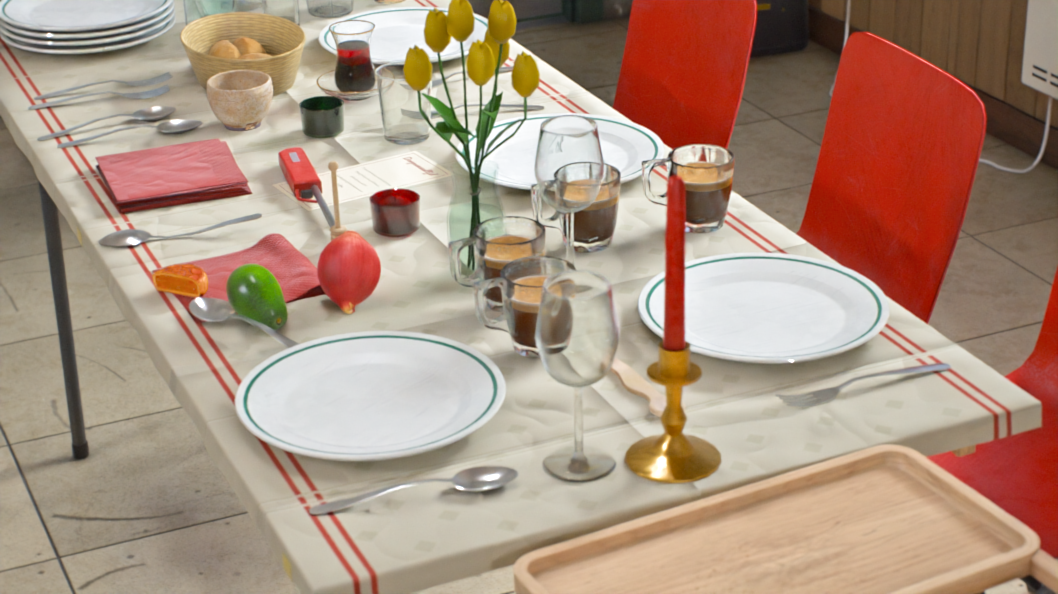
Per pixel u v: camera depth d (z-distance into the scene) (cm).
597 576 175.6
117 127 278.5
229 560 314.5
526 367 210.4
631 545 179.9
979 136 263.7
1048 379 262.4
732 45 316.3
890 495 186.8
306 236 242.8
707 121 323.2
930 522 182.4
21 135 277.8
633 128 267.7
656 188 254.1
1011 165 456.9
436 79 293.9
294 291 227.0
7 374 373.8
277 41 300.2
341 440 195.4
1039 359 264.4
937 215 273.6
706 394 204.1
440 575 178.0
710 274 226.5
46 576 311.6
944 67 487.4
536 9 559.0
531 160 261.5
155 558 315.5
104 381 370.4
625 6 563.7
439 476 190.4
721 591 173.0
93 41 302.1
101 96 290.3
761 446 194.2
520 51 304.6
